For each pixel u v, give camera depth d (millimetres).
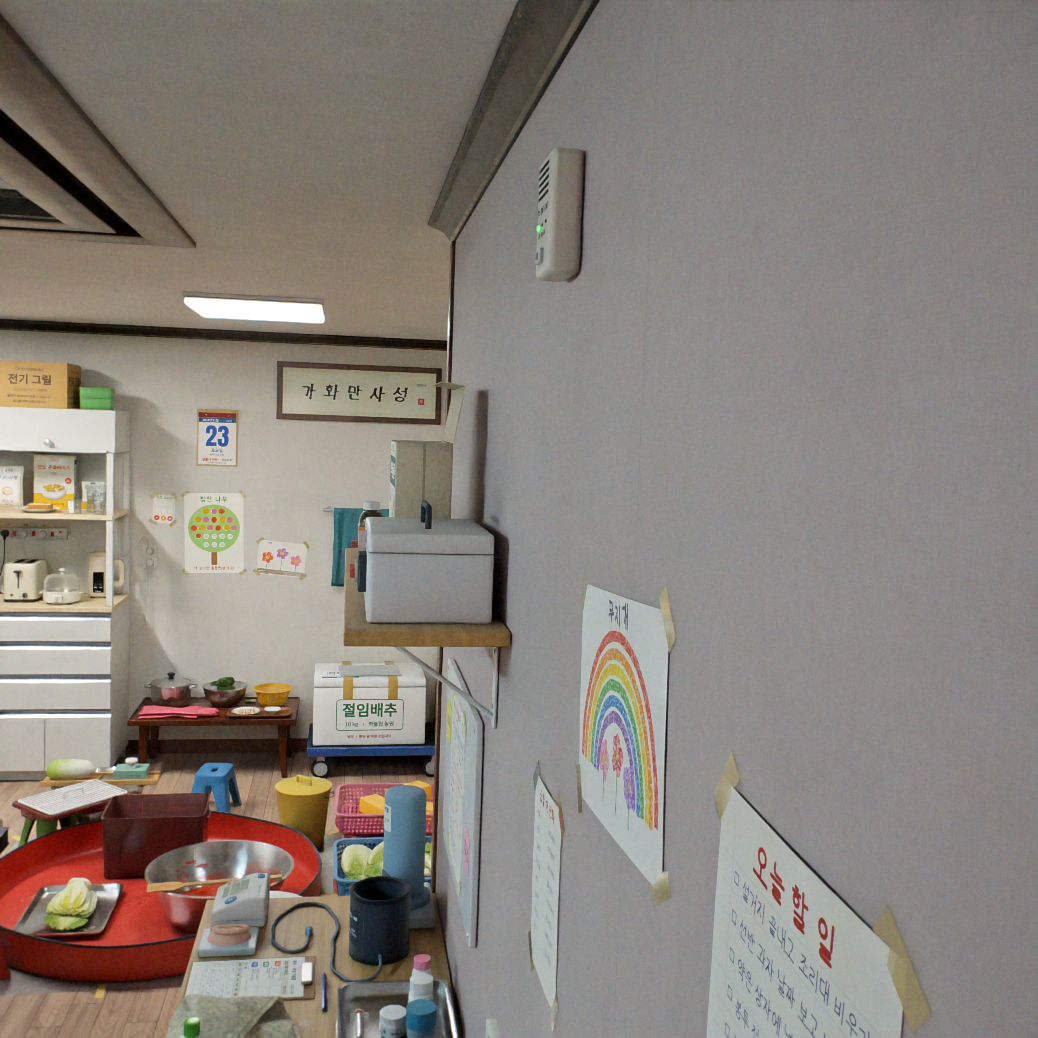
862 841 464
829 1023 487
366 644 1404
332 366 5716
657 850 757
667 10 786
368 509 2056
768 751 569
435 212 2261
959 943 390
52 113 1592
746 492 608
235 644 5783
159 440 5633
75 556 5583
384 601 1458
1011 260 369
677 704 724
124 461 5567
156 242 2749
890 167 454
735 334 632
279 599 5799
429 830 4233
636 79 868
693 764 689
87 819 4478
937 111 418
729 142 649
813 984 504
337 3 1167
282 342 5683
